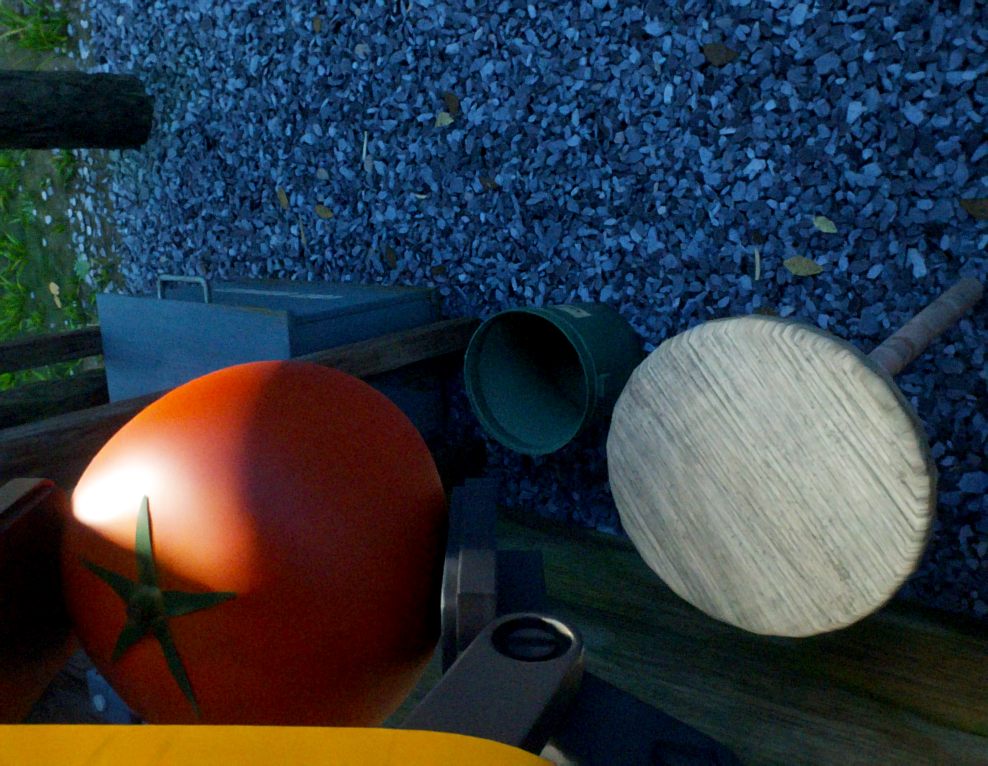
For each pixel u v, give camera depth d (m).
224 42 1.765
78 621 0.136
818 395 0.744
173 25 1.851
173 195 1.958
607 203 1.344
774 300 1.241
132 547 0.126
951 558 1.171
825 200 1.160
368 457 0.130
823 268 1.169
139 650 0.130
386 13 1.542
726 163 1.220
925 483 0.712
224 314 1.326
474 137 1.455
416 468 0.137
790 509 0.779
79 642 0.152
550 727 0.094
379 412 0.139
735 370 0.783
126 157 2.030
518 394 1.383
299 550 0.120
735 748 0.859
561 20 1.324
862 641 1.048
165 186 1.972
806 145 1.155
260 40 1.729
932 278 1.097
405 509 0.130
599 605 1.170
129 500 0.125
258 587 0.119
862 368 0.724
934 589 1.173
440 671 1.015
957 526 1.138
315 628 0.121
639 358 1.340
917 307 1.114
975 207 1.052
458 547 0.123
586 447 1.475
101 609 0.132
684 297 1.301
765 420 0.776
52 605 0.142
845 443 0.739
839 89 1.114
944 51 1.047
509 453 1.558
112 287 2.170
